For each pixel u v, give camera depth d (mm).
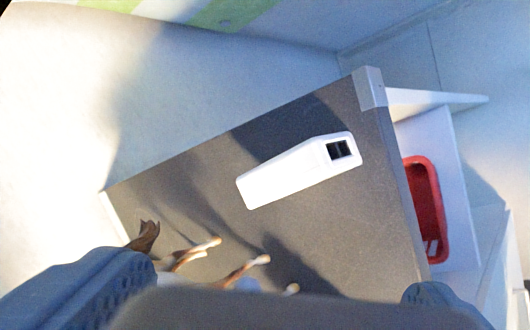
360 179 282
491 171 1074
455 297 97
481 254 739
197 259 431
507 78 954
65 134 439
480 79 984
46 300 58
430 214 671
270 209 340
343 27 869
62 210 429
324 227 319
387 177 271
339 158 244
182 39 603
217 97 658
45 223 412
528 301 834
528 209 1070
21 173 397
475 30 941
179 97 587
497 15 905
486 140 1044
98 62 481
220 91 665
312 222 323
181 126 586
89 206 455
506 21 901
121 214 471
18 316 53
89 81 469
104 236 468
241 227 370
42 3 423
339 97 261
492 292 609
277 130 299
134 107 519
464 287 616
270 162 245
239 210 361
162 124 556
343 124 269
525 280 1166
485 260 703
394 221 284
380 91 259
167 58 574
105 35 492
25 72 406
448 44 984
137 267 81
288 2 655
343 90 258
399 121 626
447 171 625
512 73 943
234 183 348
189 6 527
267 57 792
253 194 264
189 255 403
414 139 628
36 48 417
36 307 56
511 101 972
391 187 273
